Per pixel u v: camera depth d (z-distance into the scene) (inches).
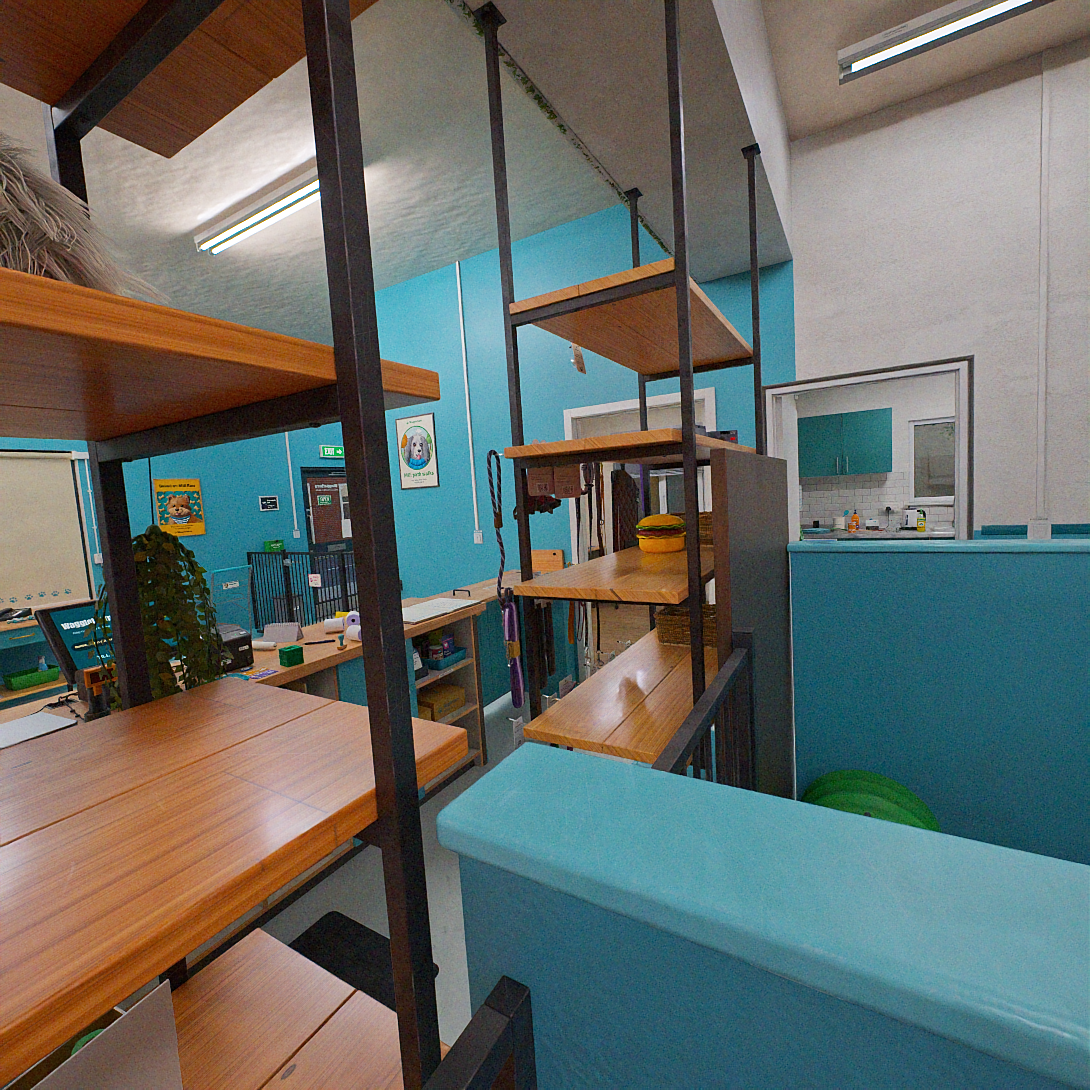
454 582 177.51
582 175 122.54
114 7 19.36
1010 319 100.11
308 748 20.45
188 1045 24.62
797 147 114.69
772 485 69.27
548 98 64.95
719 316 61.03
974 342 103.11
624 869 12.91
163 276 160.53
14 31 20.05
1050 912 10.90
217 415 19.61
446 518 176.37
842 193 111.44
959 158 101.42
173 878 13.58
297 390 16.96
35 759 20.99
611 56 59.24
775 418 124.51
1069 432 97.61
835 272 113.54
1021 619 67.48
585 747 52.43
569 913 14.09
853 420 218.94
